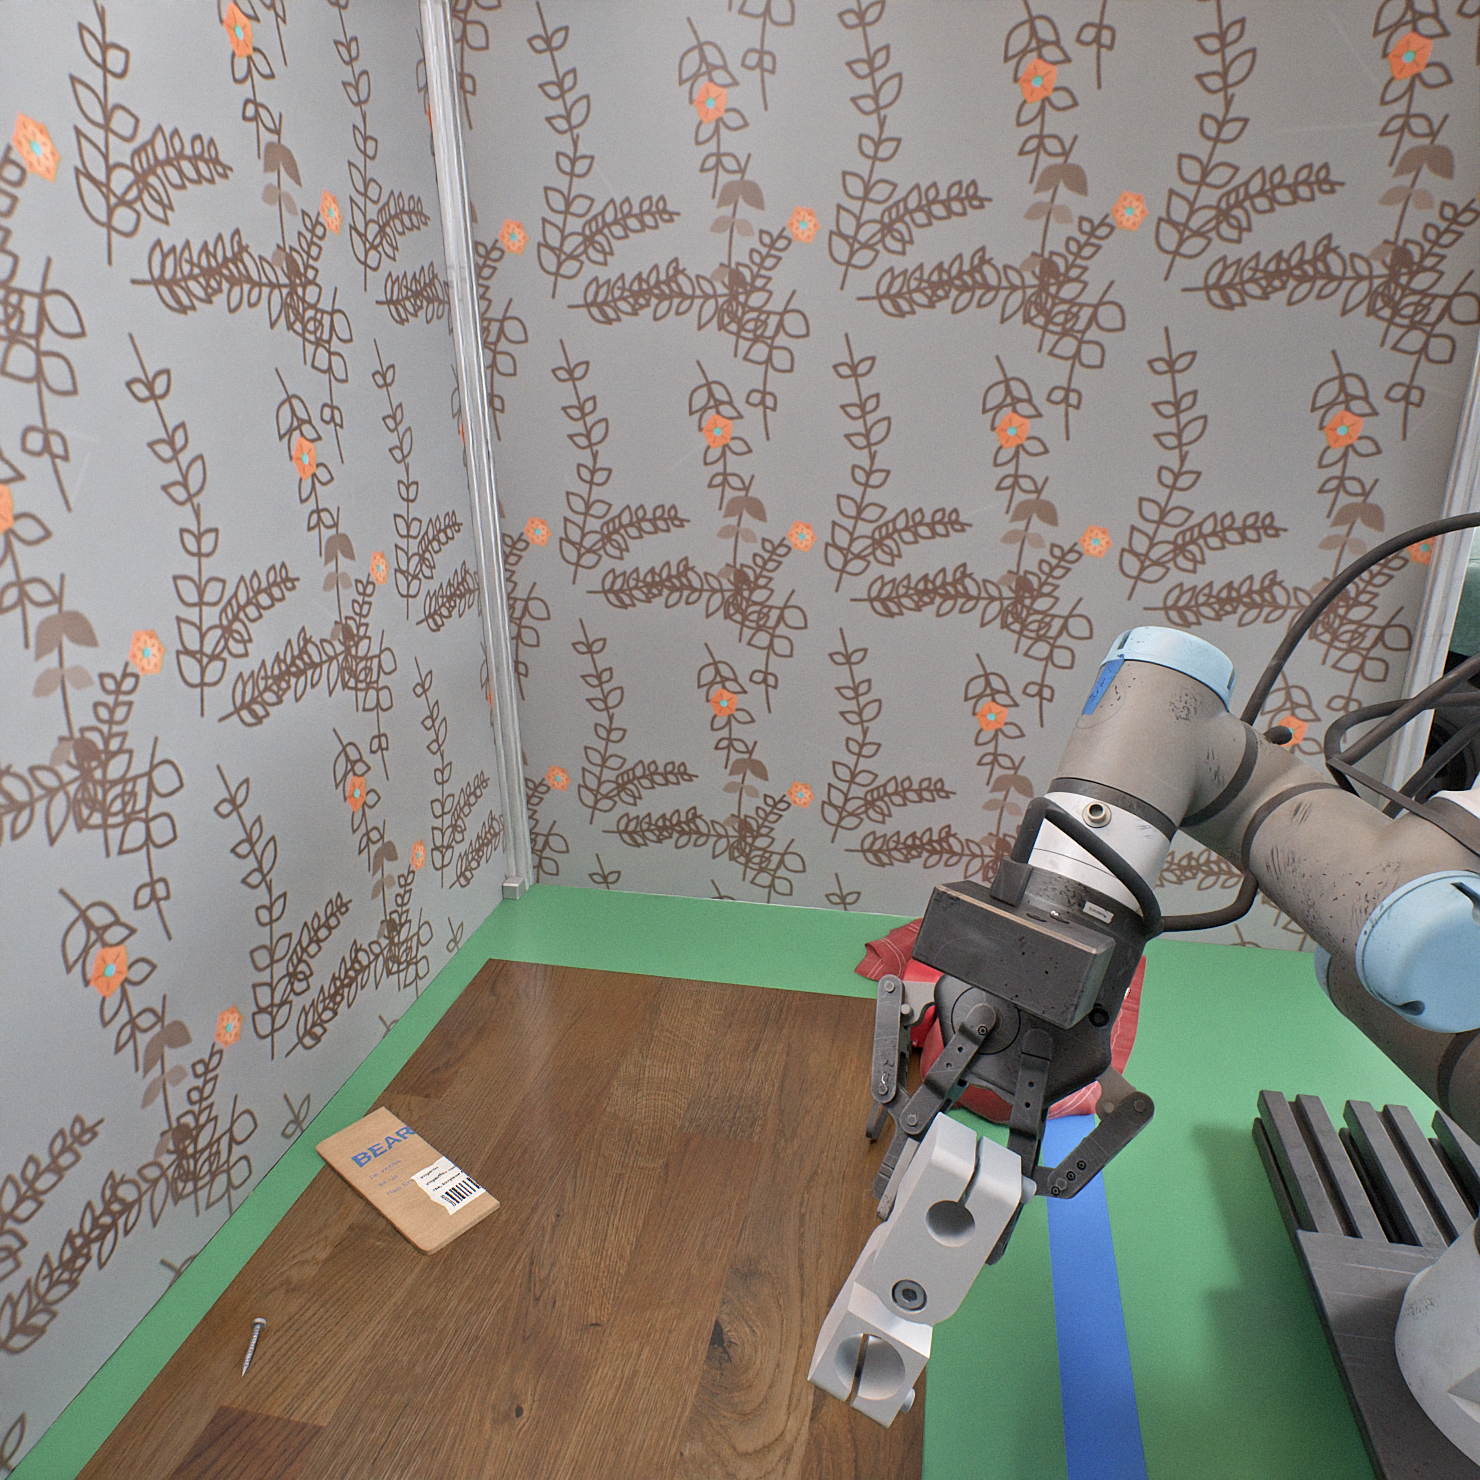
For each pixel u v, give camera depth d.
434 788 0.941
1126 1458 0.535
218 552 0.649
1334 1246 0.602
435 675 0.931
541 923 1.052
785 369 0.898
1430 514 0.835
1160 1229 0.674
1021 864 0.415
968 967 0.402
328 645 0.769
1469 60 0.733
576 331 0.923
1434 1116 0.718
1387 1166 0.668
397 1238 0.673
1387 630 0.871
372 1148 0.744
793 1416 0.556
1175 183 0.794
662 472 0.951
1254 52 0.756
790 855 1.058
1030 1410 0.560
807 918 1.053
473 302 0.926
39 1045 0.540
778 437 0.919
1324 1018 0.883
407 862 0.901
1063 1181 0.444
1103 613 0.913
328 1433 0.551
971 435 0.885
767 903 1.083
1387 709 0.555
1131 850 0.476
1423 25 0.732
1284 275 0.799
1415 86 0.744
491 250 0.915
